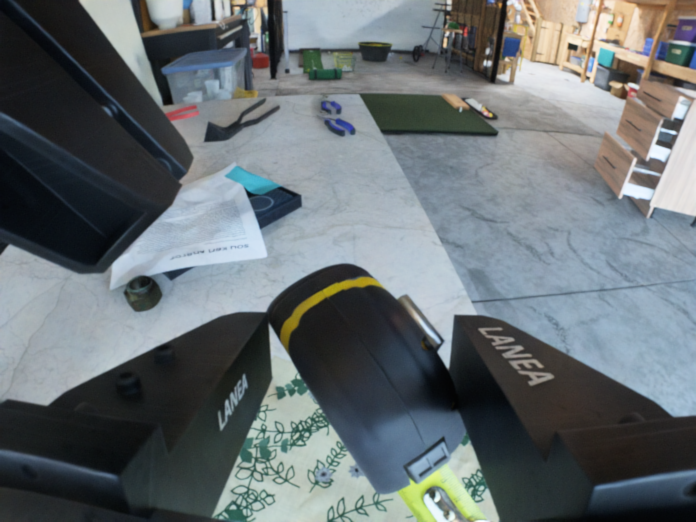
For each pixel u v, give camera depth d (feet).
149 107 0.277
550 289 5.197
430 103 12.150
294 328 0.367
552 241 6.163
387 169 2.496
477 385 0.305
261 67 17.274
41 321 1.351
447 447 0.365
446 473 0.479
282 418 1.110
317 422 1.106
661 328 4.570
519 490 0.201
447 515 0.453
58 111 0.171
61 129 0.168
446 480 0.477
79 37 0.228
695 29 12.708
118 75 0.256
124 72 0.268
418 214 2.057
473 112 11.648
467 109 11.784
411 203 2.148
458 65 19.808
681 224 6.989
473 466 0.997
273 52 14.447
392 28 20.968
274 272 1.649
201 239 1.684
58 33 0.204
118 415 0.208
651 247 6.182
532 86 16.931
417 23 20.888
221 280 1.598
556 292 5.149
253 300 1.511
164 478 0.171
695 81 12.851
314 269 1.672
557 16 25.066
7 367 1.154
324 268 0.438
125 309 1.439
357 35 21.026
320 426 1.096
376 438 0.318
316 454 1.025
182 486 0.190
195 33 7.670
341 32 20.801
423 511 0.459
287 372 1.245
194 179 2.349
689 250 6.190
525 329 4.596
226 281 1.594
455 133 10.068
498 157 8.964
